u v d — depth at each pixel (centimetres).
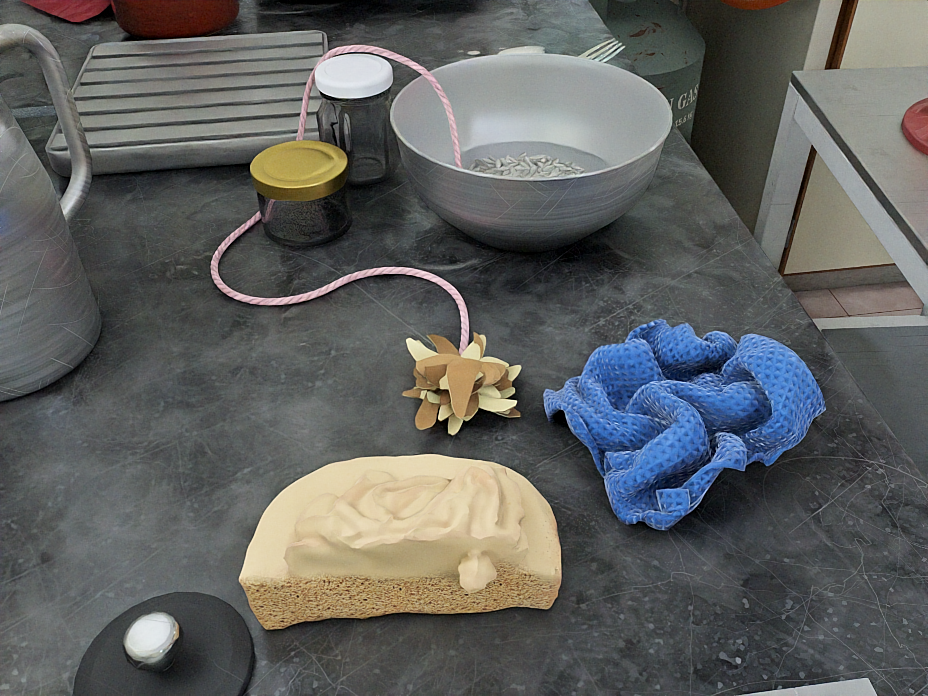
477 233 52.8
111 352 48.9
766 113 171.9
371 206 60.2
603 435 41.0
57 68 47.5
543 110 62.6
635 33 157.9
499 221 50.6
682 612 36.0
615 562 37.9
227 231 58.1
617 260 55.0
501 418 44.6
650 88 56.6
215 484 41.5
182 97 68.4
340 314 51.2
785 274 183.8
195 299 52.5
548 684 33.7
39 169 43.6
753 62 175.3
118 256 56.0
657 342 45.9
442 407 43.7
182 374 47.4
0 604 36.8
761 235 135.8
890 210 96.2
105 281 54.0
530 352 48.4
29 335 44.4
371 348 48.9
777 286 52.7
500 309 51.4
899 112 111.9
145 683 33.1
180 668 33.5
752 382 41.6
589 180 48.7
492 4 89.3
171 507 40.5
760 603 36.3
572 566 37.7
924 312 149.7
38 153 66.5
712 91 196.6
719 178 197.4
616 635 35.2
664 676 33.9
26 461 42.8
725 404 40.6
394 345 49.0
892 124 109.5
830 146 111.1
